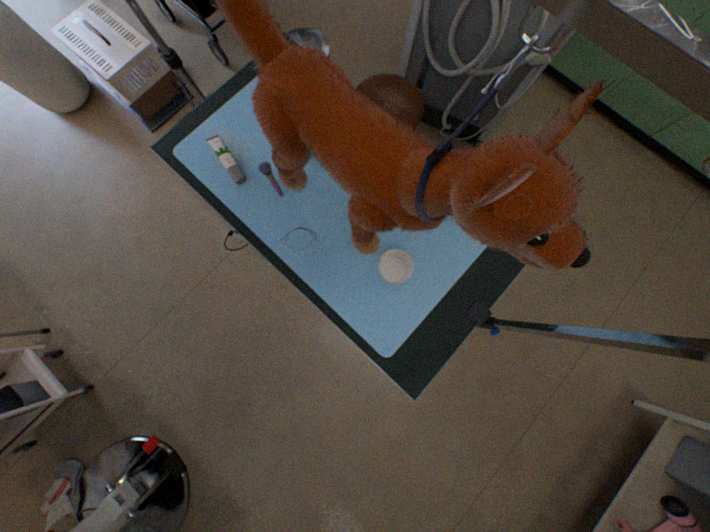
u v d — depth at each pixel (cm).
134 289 145.5
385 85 118.1
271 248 76.1
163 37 174.1
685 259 149.8
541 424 134.6
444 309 73.6
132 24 175.8
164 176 157.1
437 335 72.3
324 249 76.1
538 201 26.4
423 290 74.2
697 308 145.1
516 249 31.2
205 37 174.3
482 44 108.2
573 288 146.7
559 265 30.9
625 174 158.7
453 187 31.5
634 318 144.0
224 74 169.5
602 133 163.4
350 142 43.0
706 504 108.3
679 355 30.8
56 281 146.1
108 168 157.9
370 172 42.8
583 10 15.5
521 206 27.0
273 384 137.4
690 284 147.4
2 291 145.0
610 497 129.1
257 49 44.3
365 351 71.6
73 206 153.7
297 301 144.8
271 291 145.7
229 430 133.5
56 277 146.5
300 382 137.6
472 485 129.7
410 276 68.6
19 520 126.3
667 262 149.5
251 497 128.4
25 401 110.0
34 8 177.7
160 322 142.5
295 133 48.5
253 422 134.2
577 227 30.5
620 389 137.7
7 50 126.2
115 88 141.4
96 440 132.4
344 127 43.1
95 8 139.0
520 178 21.8
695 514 112.5
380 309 73.2
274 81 45.3
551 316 144.0
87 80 162.2
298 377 138.0
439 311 73.5
